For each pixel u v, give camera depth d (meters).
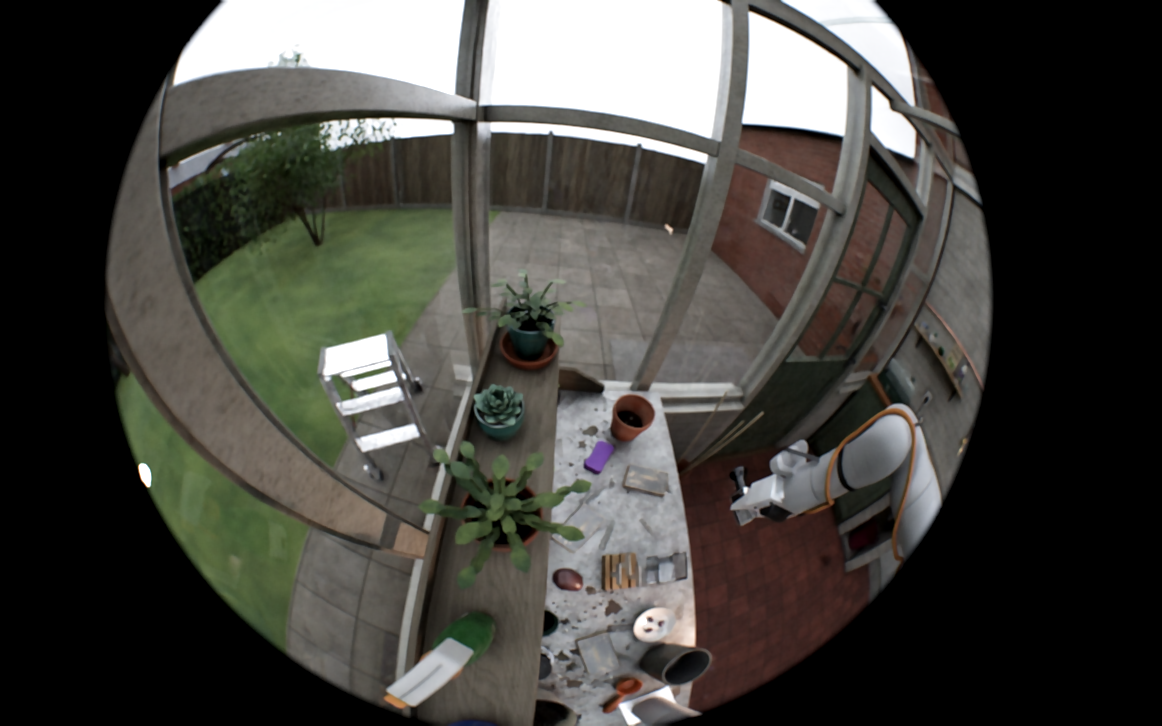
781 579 0.558
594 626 0.289
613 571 0.406
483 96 0.484
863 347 0.863
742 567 0.762
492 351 0.605
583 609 0.335
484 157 0.595
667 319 0.822
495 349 0.619
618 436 0.758
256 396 0.113
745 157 0.519
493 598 0.202
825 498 0.144
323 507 0.143
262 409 0.117
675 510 0.560
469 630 0.116
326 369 1.005
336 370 1.017
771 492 0.227
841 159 0.476
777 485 0.231
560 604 0.348
